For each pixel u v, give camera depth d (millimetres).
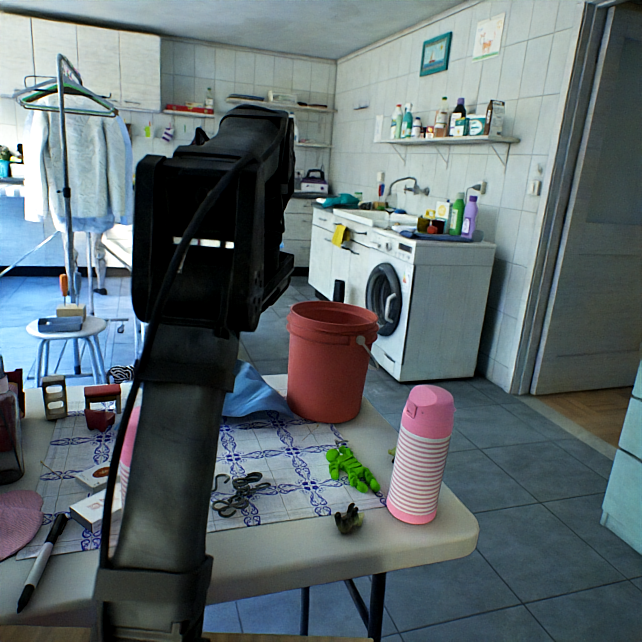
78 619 574
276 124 535
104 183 2908
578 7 2572
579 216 2837
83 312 2354
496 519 1965
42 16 4766
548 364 3079
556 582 1678
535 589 1642
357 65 5185
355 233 3917
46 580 596
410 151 4211
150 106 4983
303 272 5909
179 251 306
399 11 3772
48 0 4217
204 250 385
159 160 371
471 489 2141
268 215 600
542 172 2841
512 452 2456
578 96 2659
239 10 4068
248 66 5433
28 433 894
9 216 4711
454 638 1446
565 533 1917
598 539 1898
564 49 2678
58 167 2827
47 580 596
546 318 3006
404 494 731
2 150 4692
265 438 931
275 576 642
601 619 1549
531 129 2913
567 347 3111
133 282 373
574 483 2242
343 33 4519
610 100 2686
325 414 994
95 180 2907
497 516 1983
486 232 3309
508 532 1898
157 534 340
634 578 1724
